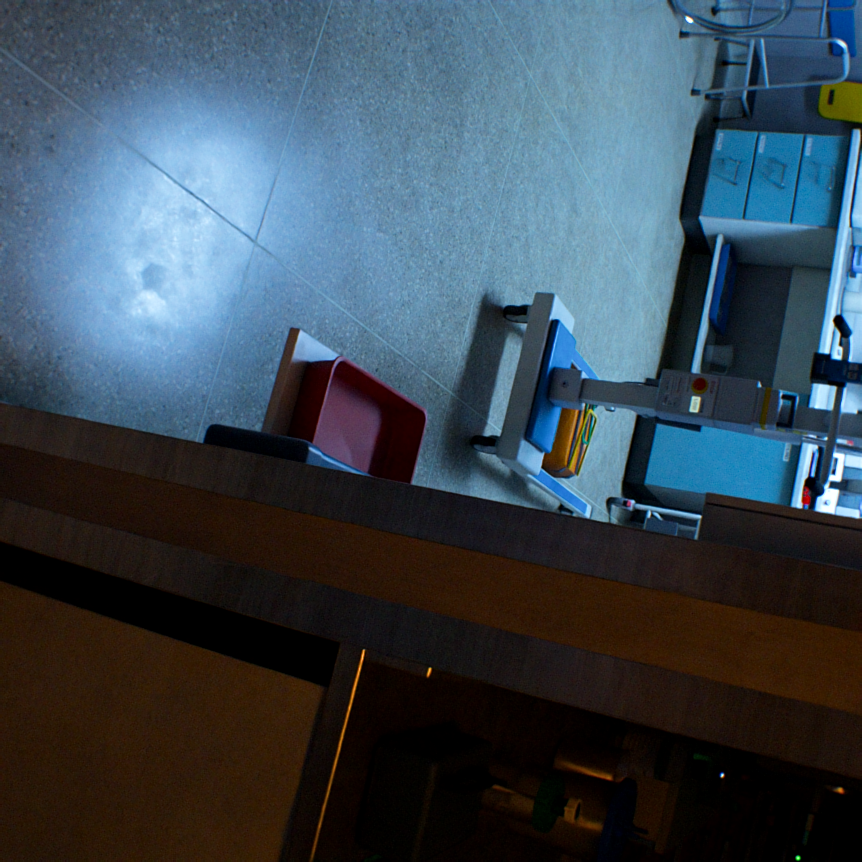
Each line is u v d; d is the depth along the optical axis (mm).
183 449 1036
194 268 1982
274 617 945
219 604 972
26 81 1538
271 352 2261
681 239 5514
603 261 4312
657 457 5046
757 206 5168
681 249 5546
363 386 1763
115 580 1912
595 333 4358
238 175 2057
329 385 1591
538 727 1502
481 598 874
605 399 3177
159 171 1848
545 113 3485
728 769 3716
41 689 1109
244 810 975
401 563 911
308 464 973
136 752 1040
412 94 2641
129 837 1017
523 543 870
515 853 1506
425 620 887
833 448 2750
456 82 2853
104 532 1049
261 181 2128
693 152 5470
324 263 2396
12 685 1127
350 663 963
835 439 2755
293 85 2172
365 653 962
